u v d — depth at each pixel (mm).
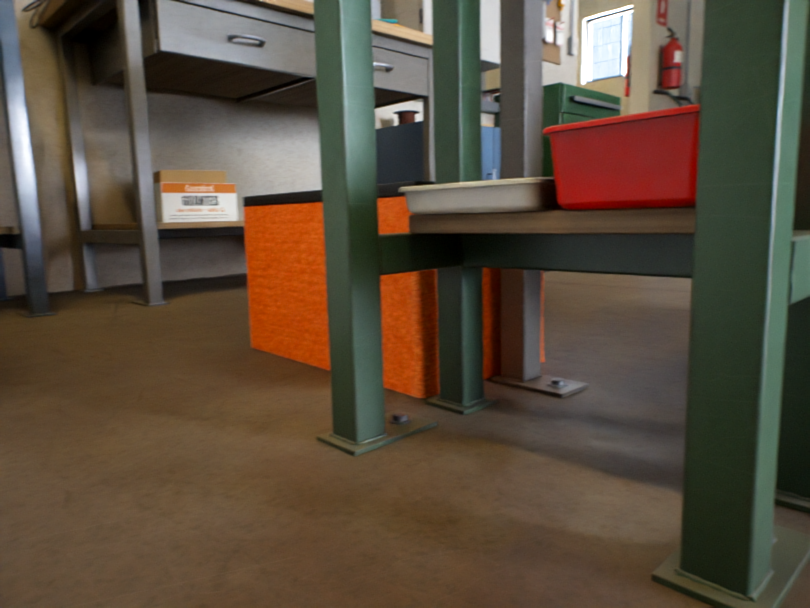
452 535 407
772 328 309
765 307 302
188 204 1750
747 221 302
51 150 1910
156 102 2122
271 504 459
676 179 380
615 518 424
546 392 718
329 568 373
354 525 424
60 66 1869
